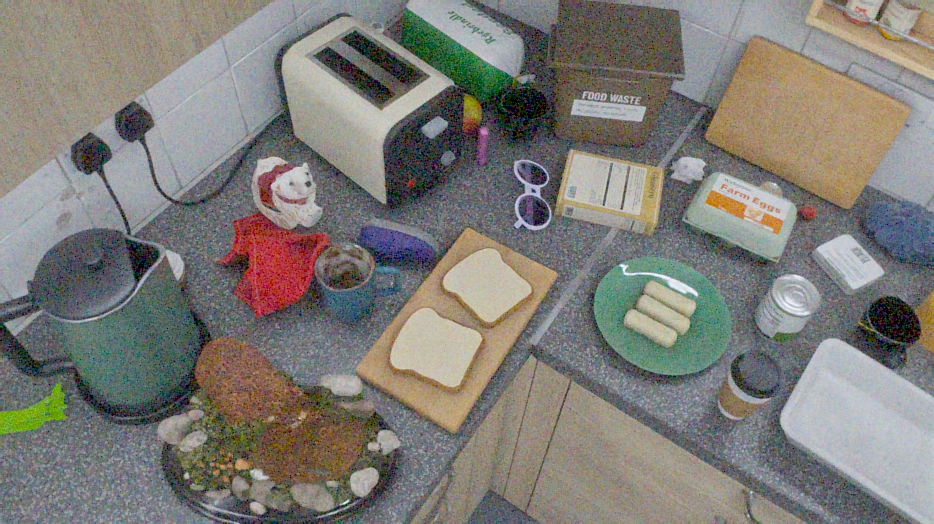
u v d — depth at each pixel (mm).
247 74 1219
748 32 1242
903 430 1020
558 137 1330
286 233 1120
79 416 986
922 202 1258
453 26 1318
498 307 1081
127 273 851
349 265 1095
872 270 1157
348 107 1100
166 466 933
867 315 1043
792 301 1049
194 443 921
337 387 932
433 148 1176
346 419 957
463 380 1010
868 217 1213
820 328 1118
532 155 1301
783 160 1273
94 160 993
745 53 1230
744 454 996
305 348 1061
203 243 1161
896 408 1033
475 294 1092
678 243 1201
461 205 1228
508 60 1301
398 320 1076
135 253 925
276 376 862
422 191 1222
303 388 960
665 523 1322
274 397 844
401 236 1120
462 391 1015
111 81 589
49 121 557
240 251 1047
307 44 1166
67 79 552
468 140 1316
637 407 1033
